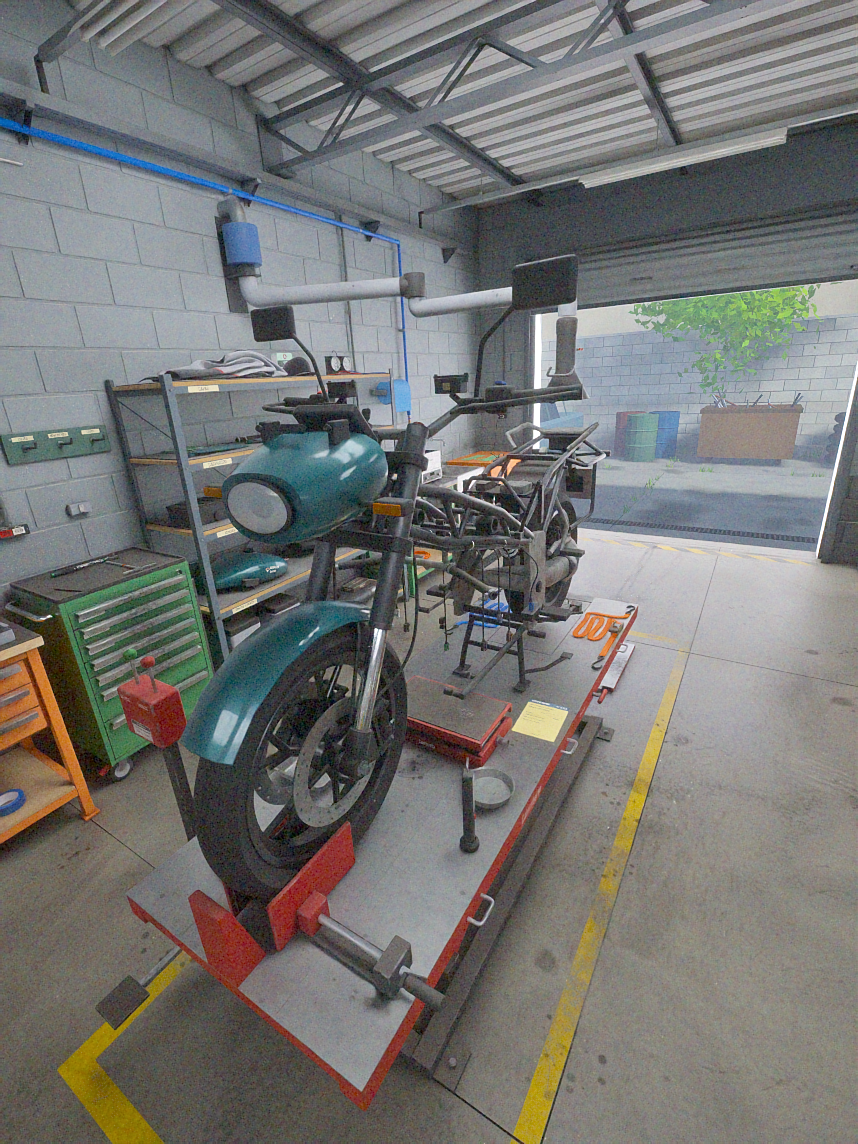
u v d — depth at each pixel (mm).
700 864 1923
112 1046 1474
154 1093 1368
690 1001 1505
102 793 2435
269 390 3475
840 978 1536
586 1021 1474
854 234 3912
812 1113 1259
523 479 1934
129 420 2735
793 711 2730
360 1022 992
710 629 3626
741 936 1670
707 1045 1403
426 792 1544
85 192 2406
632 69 2795
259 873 1058
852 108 2895
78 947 1750
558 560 2173
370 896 1238
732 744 2521
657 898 1808
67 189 2344
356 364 4159
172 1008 1561
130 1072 1414
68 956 1722
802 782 2267
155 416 2850
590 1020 1476
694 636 3556
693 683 3023
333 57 2699
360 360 4193
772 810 2135
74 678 2292
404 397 4403
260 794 1193
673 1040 1419
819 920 1701
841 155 3639
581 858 1976
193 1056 1443
